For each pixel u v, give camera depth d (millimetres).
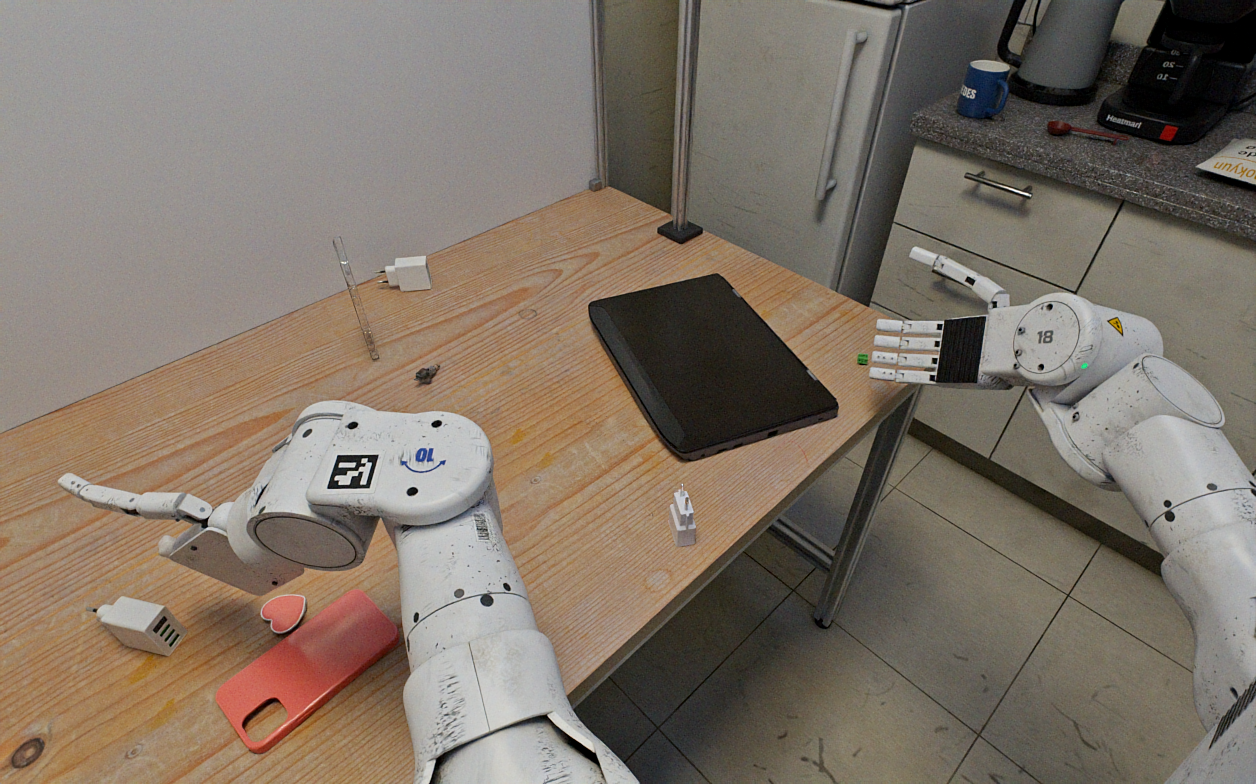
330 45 913
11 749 582
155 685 624
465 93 1086
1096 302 1370
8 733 592
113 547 735
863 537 1303
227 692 607
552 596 692
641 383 899
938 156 1462
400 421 450
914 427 1940
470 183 1174
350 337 1012
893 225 1616
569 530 753
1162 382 538
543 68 1165
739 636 1502
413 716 354
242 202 931
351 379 941
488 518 433
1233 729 220
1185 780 245
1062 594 1580
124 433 863
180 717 602
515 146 1203
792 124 1546
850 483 1828
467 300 1084
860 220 1630
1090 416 570
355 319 1045
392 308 1067
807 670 1445
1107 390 563
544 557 727
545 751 340
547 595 693
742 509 775
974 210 1461
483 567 404
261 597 691
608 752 339
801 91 1490
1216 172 1175
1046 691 1412
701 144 1770
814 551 1407
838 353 985
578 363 968
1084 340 567
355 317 1049
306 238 1018
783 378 906
